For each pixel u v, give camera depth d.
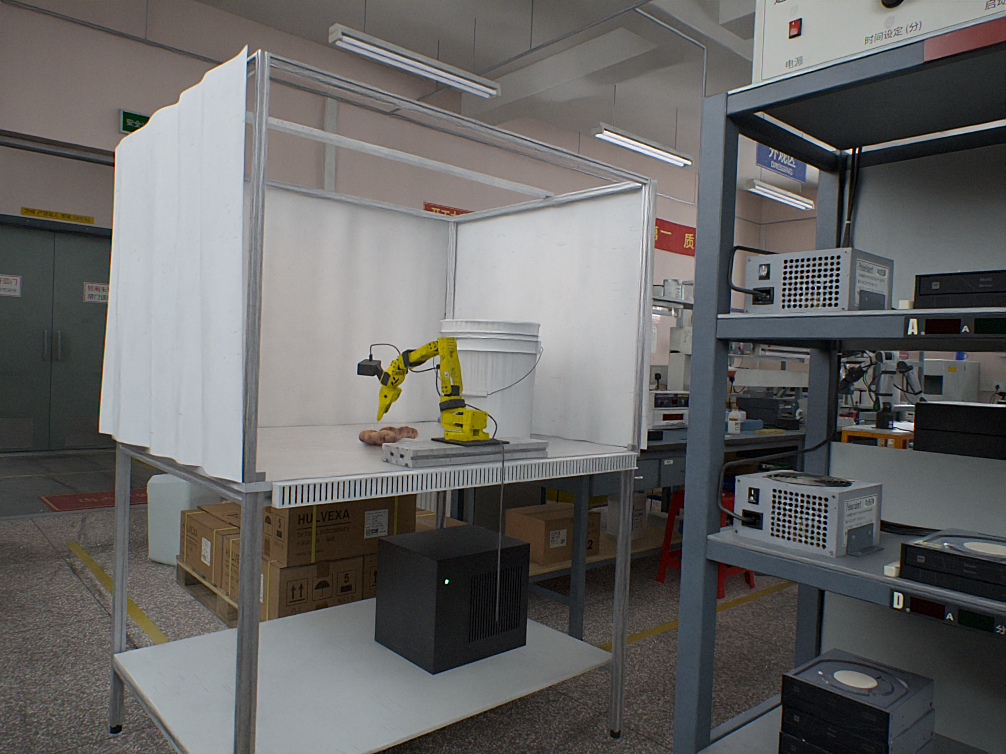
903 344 1.201
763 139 1.131
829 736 0.984
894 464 1.209
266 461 1.572
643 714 2.238
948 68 0.911
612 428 2.174
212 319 1.364
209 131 1.391
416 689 1.851
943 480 1.152
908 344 1.195
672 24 4.139
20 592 3.098
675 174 8.296
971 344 1.126
